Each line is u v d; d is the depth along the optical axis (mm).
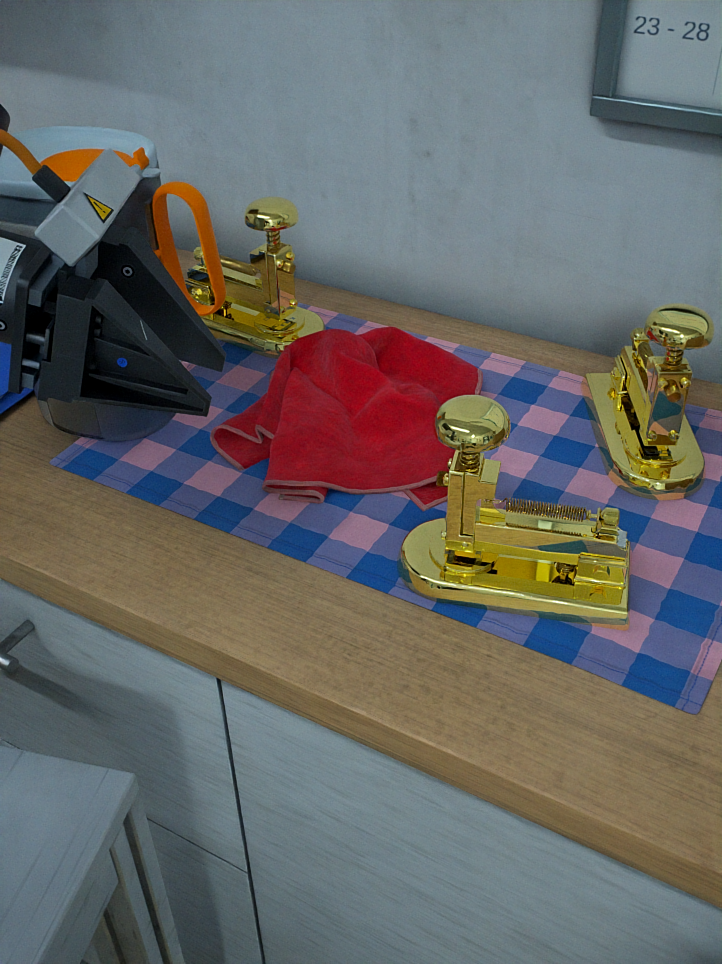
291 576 691
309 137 964
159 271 600
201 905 926
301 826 740
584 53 792
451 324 964
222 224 1081
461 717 593
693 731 582
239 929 912
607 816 539
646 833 530
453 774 583
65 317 531
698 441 805
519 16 802
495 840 620
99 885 575
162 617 662
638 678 613
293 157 986
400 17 852
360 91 910
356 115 925
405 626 652
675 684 608
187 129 1033
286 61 931
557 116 831
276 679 622
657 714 592
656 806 543
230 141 1014
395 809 660
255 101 972
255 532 727
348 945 813
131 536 728
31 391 873
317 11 887
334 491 763
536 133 848
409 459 777
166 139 1055
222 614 664
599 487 761
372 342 867
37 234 507
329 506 749
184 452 807
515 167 875
